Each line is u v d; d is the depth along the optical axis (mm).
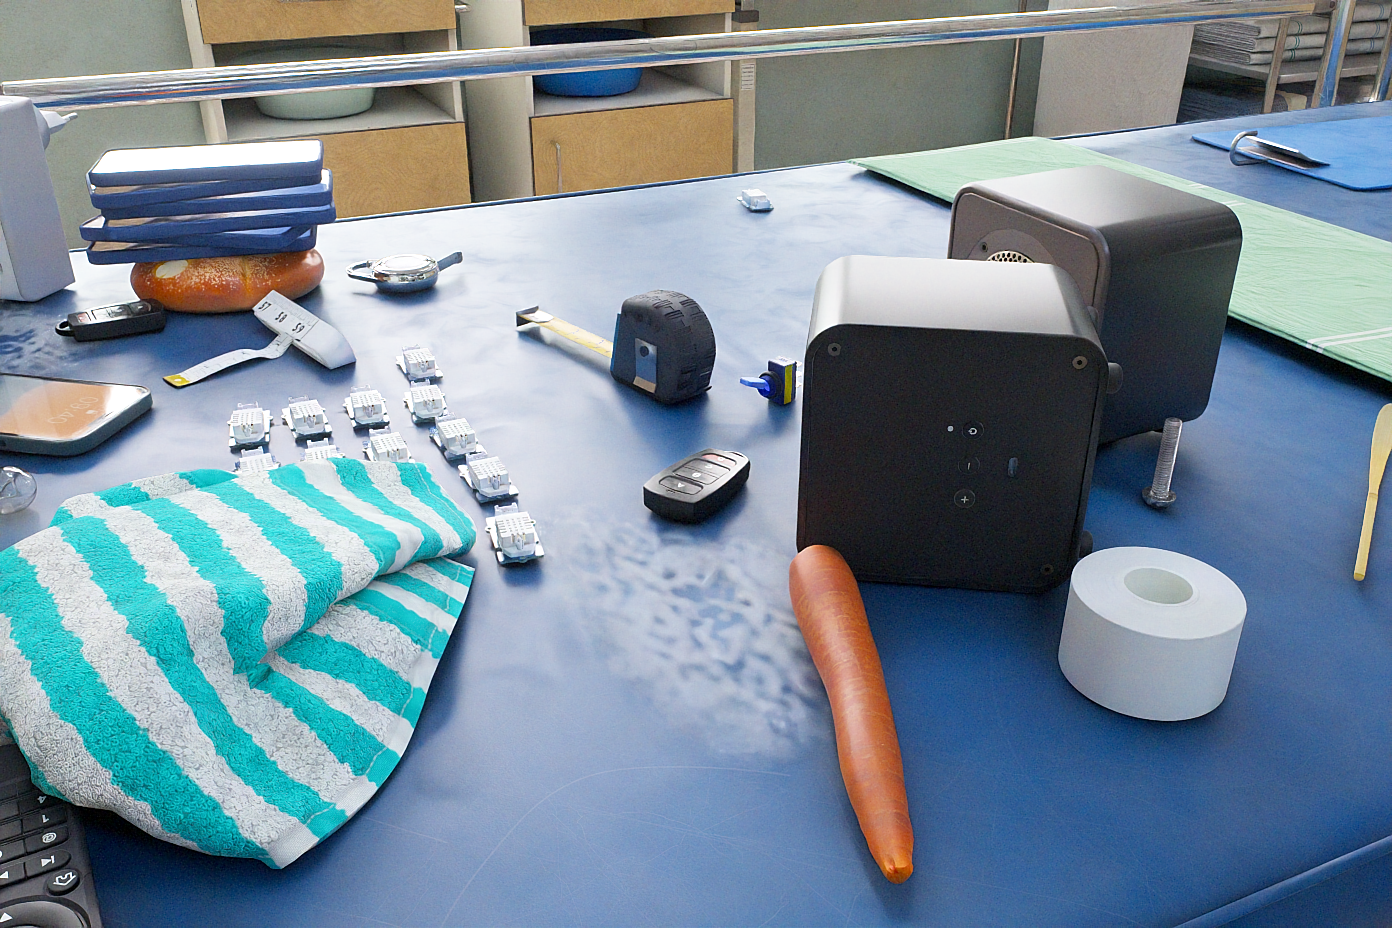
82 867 374
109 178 811
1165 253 593
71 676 406
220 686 424
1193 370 638
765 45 1201
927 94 3463
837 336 494
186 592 430
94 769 387
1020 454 507
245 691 426
